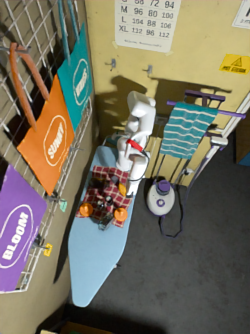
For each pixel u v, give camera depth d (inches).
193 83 52.55
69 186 56.74
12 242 27.29
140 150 48.01
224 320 79.90
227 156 110.91
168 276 85.95
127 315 79.93
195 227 94.68
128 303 81.61
